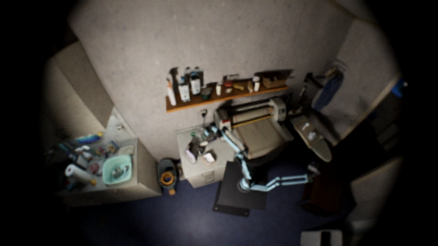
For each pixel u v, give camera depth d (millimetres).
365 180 1368
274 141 1478
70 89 486
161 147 1763
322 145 1487
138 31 695
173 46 884
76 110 587
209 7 745
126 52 761
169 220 1524
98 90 767
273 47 1174
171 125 1516
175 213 1607
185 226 1492
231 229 1496
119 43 691
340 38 1297
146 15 640
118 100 1008
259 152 1378
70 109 559
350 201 1574
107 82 845
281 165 2188
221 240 1385
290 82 1681
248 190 1061
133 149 1321
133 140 1406
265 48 1160
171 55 932
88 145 1186
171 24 754
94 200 1189
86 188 922
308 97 2193
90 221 1236
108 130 1178
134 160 1238
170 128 1547
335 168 1648
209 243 1350
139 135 1435
